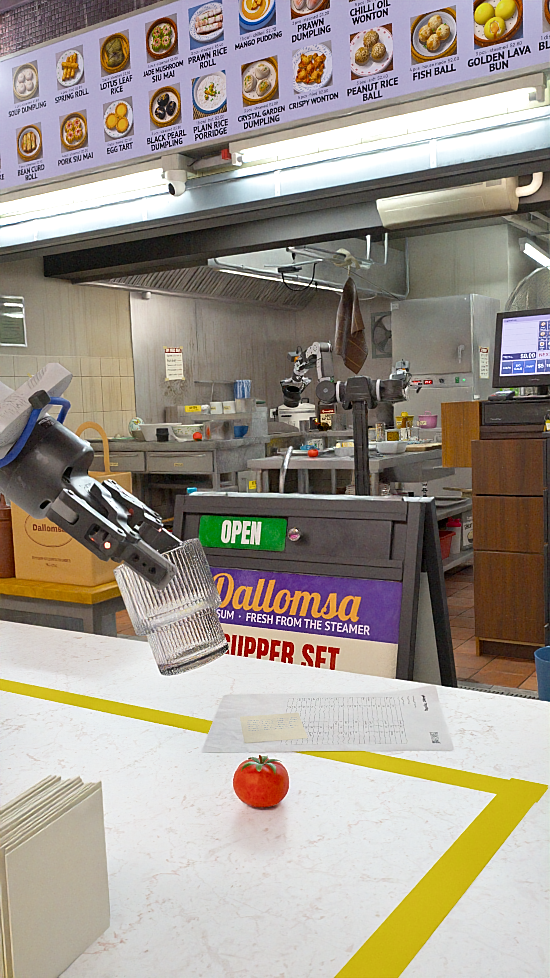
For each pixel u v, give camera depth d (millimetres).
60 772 1026
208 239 5320
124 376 6759
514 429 3723
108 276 6086
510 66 3159
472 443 3820
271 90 3674
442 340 7260
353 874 781
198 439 5800
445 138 3406
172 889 769
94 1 4290
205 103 3851
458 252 7883
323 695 1253
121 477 2014
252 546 1814
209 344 7631
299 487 7665
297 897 749
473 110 3279
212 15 3787
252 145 3772
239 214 4152
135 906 745
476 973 641
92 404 6473
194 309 7448
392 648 1622
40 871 636
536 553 3742
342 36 3484
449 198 4329
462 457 3857
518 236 7895
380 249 7715
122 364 6734
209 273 7164
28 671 1429
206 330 7592
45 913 641
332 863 801
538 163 3432
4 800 958
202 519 1889
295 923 712
